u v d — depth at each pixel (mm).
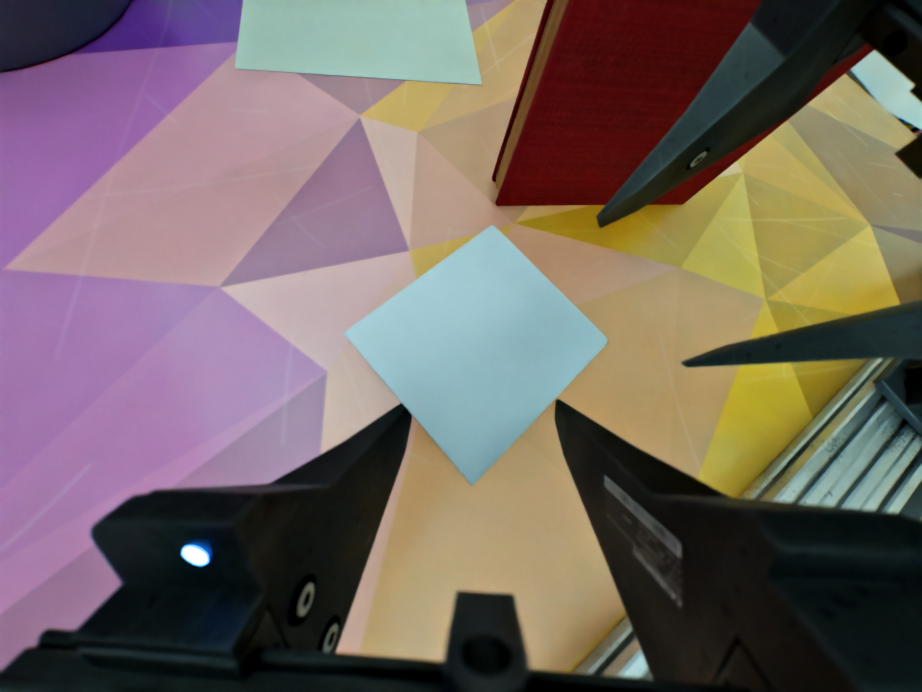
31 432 157
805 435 214
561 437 111
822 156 327
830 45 81
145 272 189
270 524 53
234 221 208
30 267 181
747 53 81
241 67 249
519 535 174
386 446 98
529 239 239
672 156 93
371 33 284
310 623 64
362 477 84
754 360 84
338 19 283
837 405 223
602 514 84
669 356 225
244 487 60
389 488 102
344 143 242
